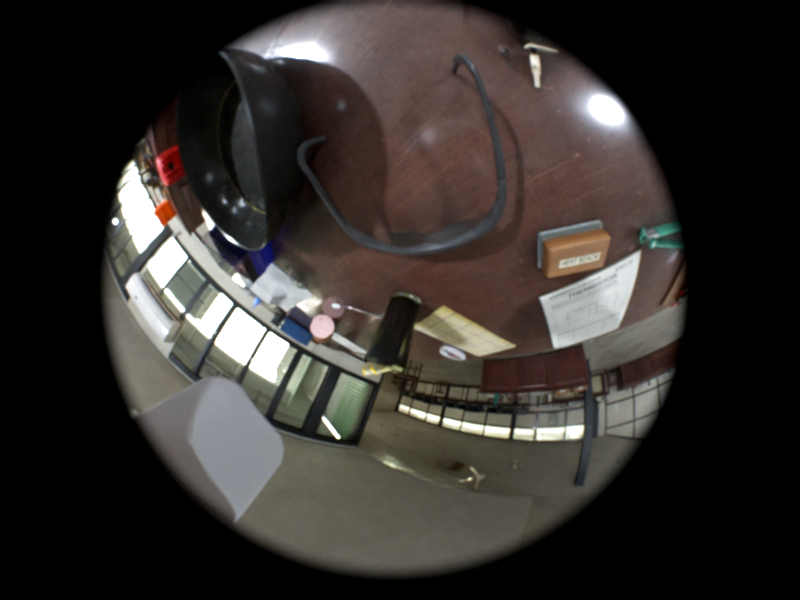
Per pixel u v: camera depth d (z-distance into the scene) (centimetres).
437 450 327.5
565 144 5.2
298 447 121.9
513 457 204.2
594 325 17.1
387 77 6.2
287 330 97.9
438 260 22.1
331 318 61.2
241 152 13.1
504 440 324.4
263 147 7.2
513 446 264.4
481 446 319.3
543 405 313.2
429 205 16.2
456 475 188.4
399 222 19.2
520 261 16.9
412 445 363.7
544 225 12.1
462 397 590.9
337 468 117.1
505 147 8.6
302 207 21.3
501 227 14.9
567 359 145.7
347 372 238.8
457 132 9.3
